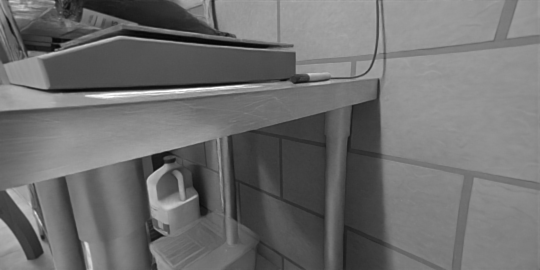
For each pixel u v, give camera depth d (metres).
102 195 0.192
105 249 0.207
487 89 0.394
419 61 0.441
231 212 0.819
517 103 0.378
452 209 0.455
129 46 0.295
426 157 0.463
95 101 0.175
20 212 1.081
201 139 0.213
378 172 0.528
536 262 0.406
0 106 0.149
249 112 0.250
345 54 0.525
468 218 0.444
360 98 0.439
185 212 0.971
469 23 0.394
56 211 0.492
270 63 0.467
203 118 0.212
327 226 0.546
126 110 0.168
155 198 0.944
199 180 1.085
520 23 0.364
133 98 0.195
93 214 0.195
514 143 0.388
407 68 0.455
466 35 0.398
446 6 0.407
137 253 0.222
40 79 0.262
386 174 0.518
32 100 0.184
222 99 0.223
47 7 0.701
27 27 1.007
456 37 0.405
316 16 0.553
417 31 0.436
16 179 0.139
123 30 0.304
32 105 0.153
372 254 0.580
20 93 0.255
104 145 0.163
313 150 0.631
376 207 0.548
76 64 0.264
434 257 0.493
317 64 0.574
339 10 0.517
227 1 0.736
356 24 0.499
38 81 0.273
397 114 0.480
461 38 0.402
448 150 0.440
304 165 0.661
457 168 0.437
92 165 0.160
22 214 1.089
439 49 0.421
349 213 0.597
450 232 0.466
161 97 0.200
